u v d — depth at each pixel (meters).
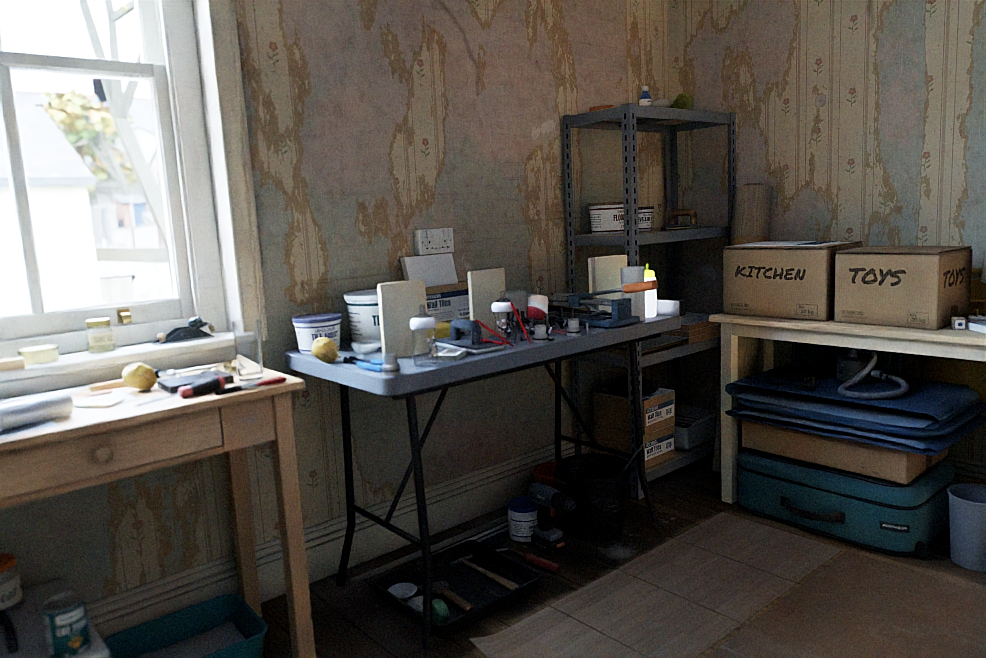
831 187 2.882
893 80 2.660
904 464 2.281
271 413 1.770
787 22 2.926
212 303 2.195
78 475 1.506
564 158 2.930
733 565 2.324
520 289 2.874
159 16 2.098
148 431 1.588
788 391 2.493
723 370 2.749
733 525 2.611
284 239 2.220
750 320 2.601
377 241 2.433
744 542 2.476
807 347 2.970
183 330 2.057
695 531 2.579
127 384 1.741
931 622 1.961
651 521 2.687
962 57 2.487
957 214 2.562
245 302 2.146
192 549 2.113
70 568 1.908
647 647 1.917
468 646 1.969
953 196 2.564
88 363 1.862
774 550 2.409
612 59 3.116
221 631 2.039
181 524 2.086
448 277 2.545
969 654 1.817
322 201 2.292
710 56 3.204
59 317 1.957
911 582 2.167
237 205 2.107
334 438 2.387
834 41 2.798
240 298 2.133
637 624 2.025
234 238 2.107
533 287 2.919
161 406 1.598
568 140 2.900
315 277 2.297
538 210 2.903
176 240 2.136
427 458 2.641
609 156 3.153
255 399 1.741
